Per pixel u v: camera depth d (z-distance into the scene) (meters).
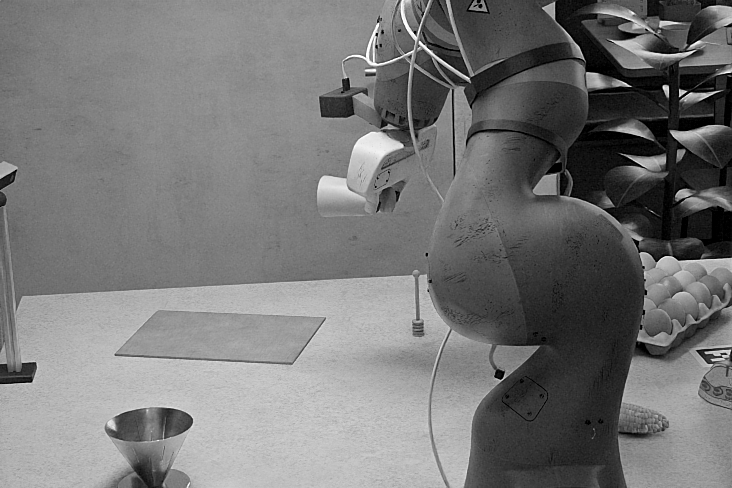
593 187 5.533
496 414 2.103
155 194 3.602
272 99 3.556
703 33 3.828
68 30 3.498
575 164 5.509
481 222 2.034
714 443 2.530
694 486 2.402
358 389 2.771
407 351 2.916
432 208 3.637
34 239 3.619
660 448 2.521
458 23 2.154
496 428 2.096
